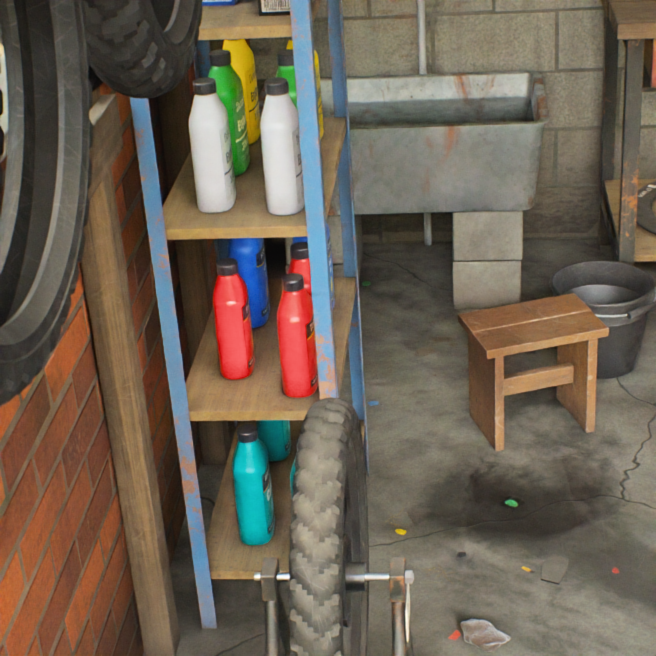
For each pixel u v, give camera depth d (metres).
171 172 2.850
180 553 2.898
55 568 2.077
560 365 3.221
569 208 4.154
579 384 3.201
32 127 1.380
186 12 1.779
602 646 2.556
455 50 3.955
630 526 2.881
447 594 2.720
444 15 3.911
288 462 2.930
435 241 4.248
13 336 1.141
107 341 2.279
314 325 2.333
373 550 2.864
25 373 1.155
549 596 2.694
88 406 2.264
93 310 2.254
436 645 2.588
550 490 3.017
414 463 3.148
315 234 2.251
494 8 3.889
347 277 2.899
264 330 2.706
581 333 3.072
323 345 2.349
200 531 2.562
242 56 2.549
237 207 2.341
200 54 2.699
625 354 3.397
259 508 2.629
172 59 1.653
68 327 2.164
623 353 3.392
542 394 3.386
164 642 2.582
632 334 3.371
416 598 2.715
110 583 2.382
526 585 2.729
